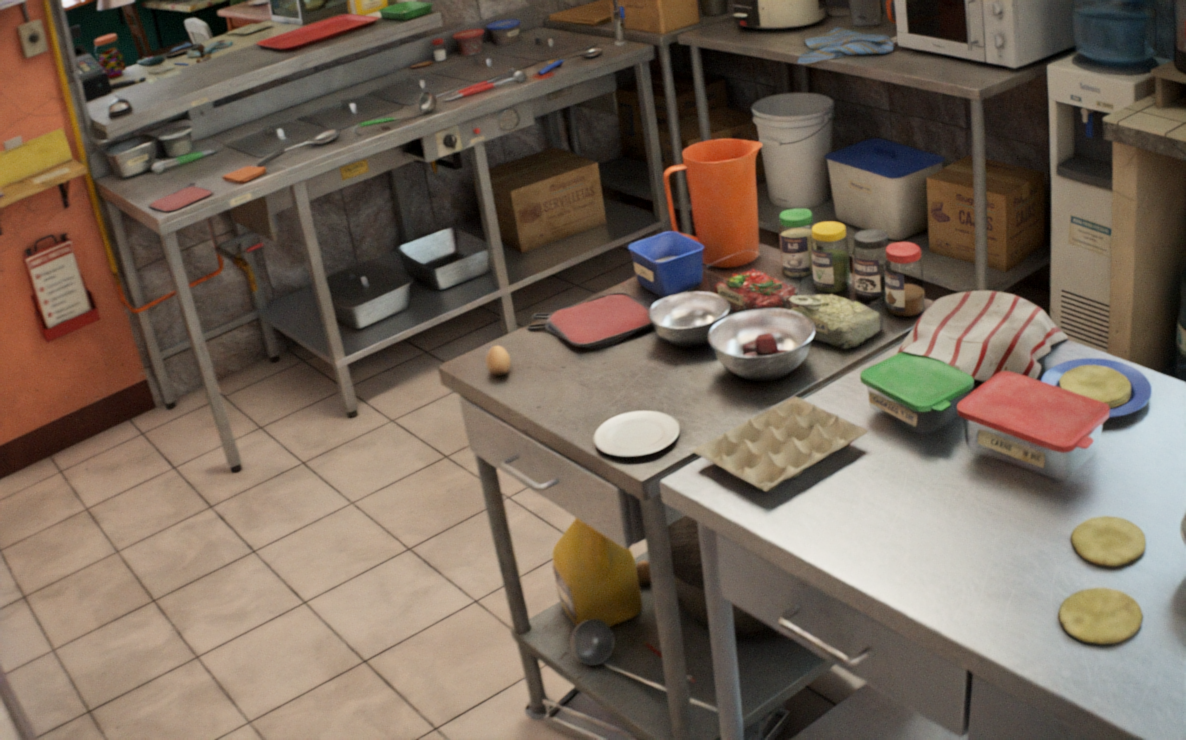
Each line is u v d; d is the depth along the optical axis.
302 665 3.047
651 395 2.195
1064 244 3.691
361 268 4.402
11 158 3.783
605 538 2.566
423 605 3.209
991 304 2.113
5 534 3.768
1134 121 3.074
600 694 2.481
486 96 4.057
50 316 4.006
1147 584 1.526
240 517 3.690
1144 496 1.691
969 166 4.011
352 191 4.648
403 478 3.766
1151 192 3.224
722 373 2.228
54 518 3.820
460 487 3.681
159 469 4.011
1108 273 3.592
